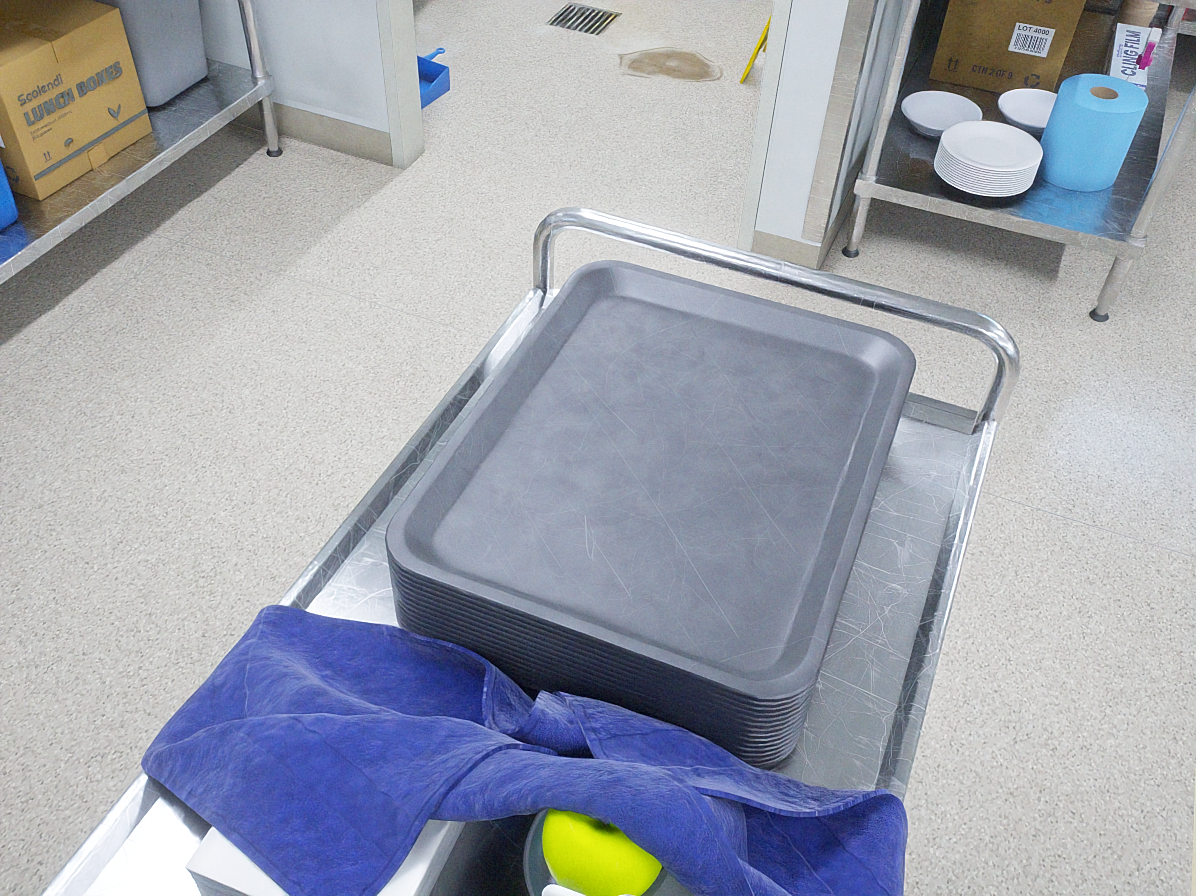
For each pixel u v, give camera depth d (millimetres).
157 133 2707
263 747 803
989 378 2496
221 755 816
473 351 2506
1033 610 2034
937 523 1063
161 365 2437
